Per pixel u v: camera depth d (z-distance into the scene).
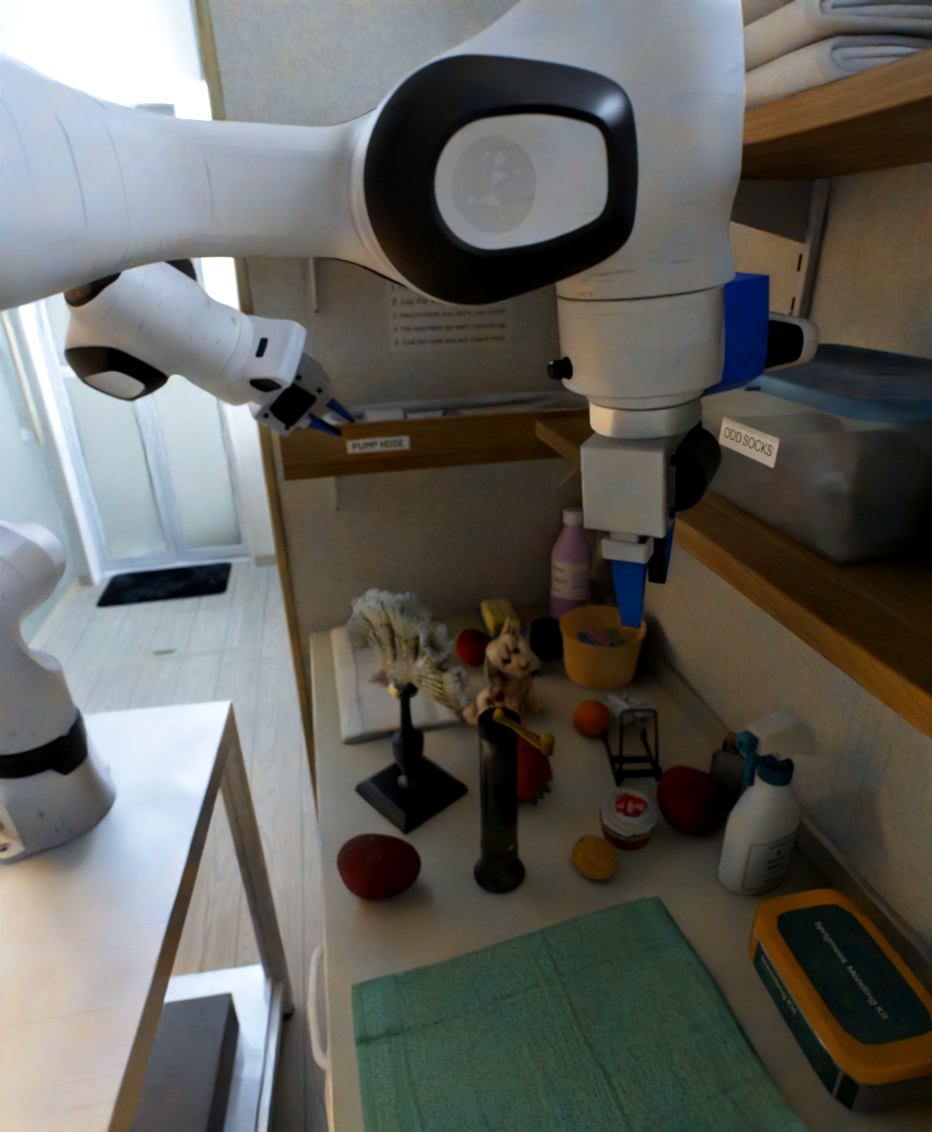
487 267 0.277
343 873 0.723
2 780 0.847
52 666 0.846
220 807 2.057
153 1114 1.098
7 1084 0.631
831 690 0.736
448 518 1.254
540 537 1.314
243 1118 1.179
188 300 0.628
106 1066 0.641
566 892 0.753
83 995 0.703
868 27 0.368
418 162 0.257
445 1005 0.636
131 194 0.317
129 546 3.579
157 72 2.708
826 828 0.769
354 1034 0.612
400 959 0.684
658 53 0.267
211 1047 1.188
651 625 1.150
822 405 0.406
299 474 0.933
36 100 0.267
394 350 1.108
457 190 0.262
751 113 0.422
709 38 0.269
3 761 0.830
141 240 0.328
